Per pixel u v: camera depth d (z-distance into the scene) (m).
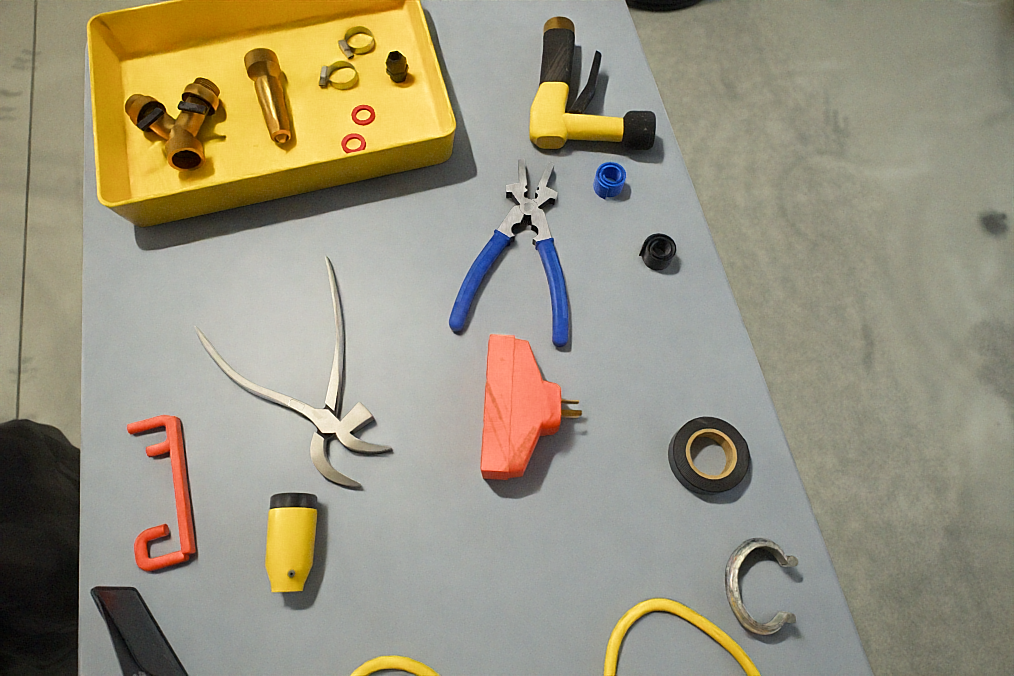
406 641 0.534
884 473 1.328
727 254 1.499
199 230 0.664
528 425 0.559
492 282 0.648
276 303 0.637
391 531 0.564
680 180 0.693
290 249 0.658
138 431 0.585
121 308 0.633
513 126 0.715
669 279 0.652
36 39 1.691
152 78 0.726
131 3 1.738
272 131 0.679
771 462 0.589
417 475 0.581
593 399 0.608
